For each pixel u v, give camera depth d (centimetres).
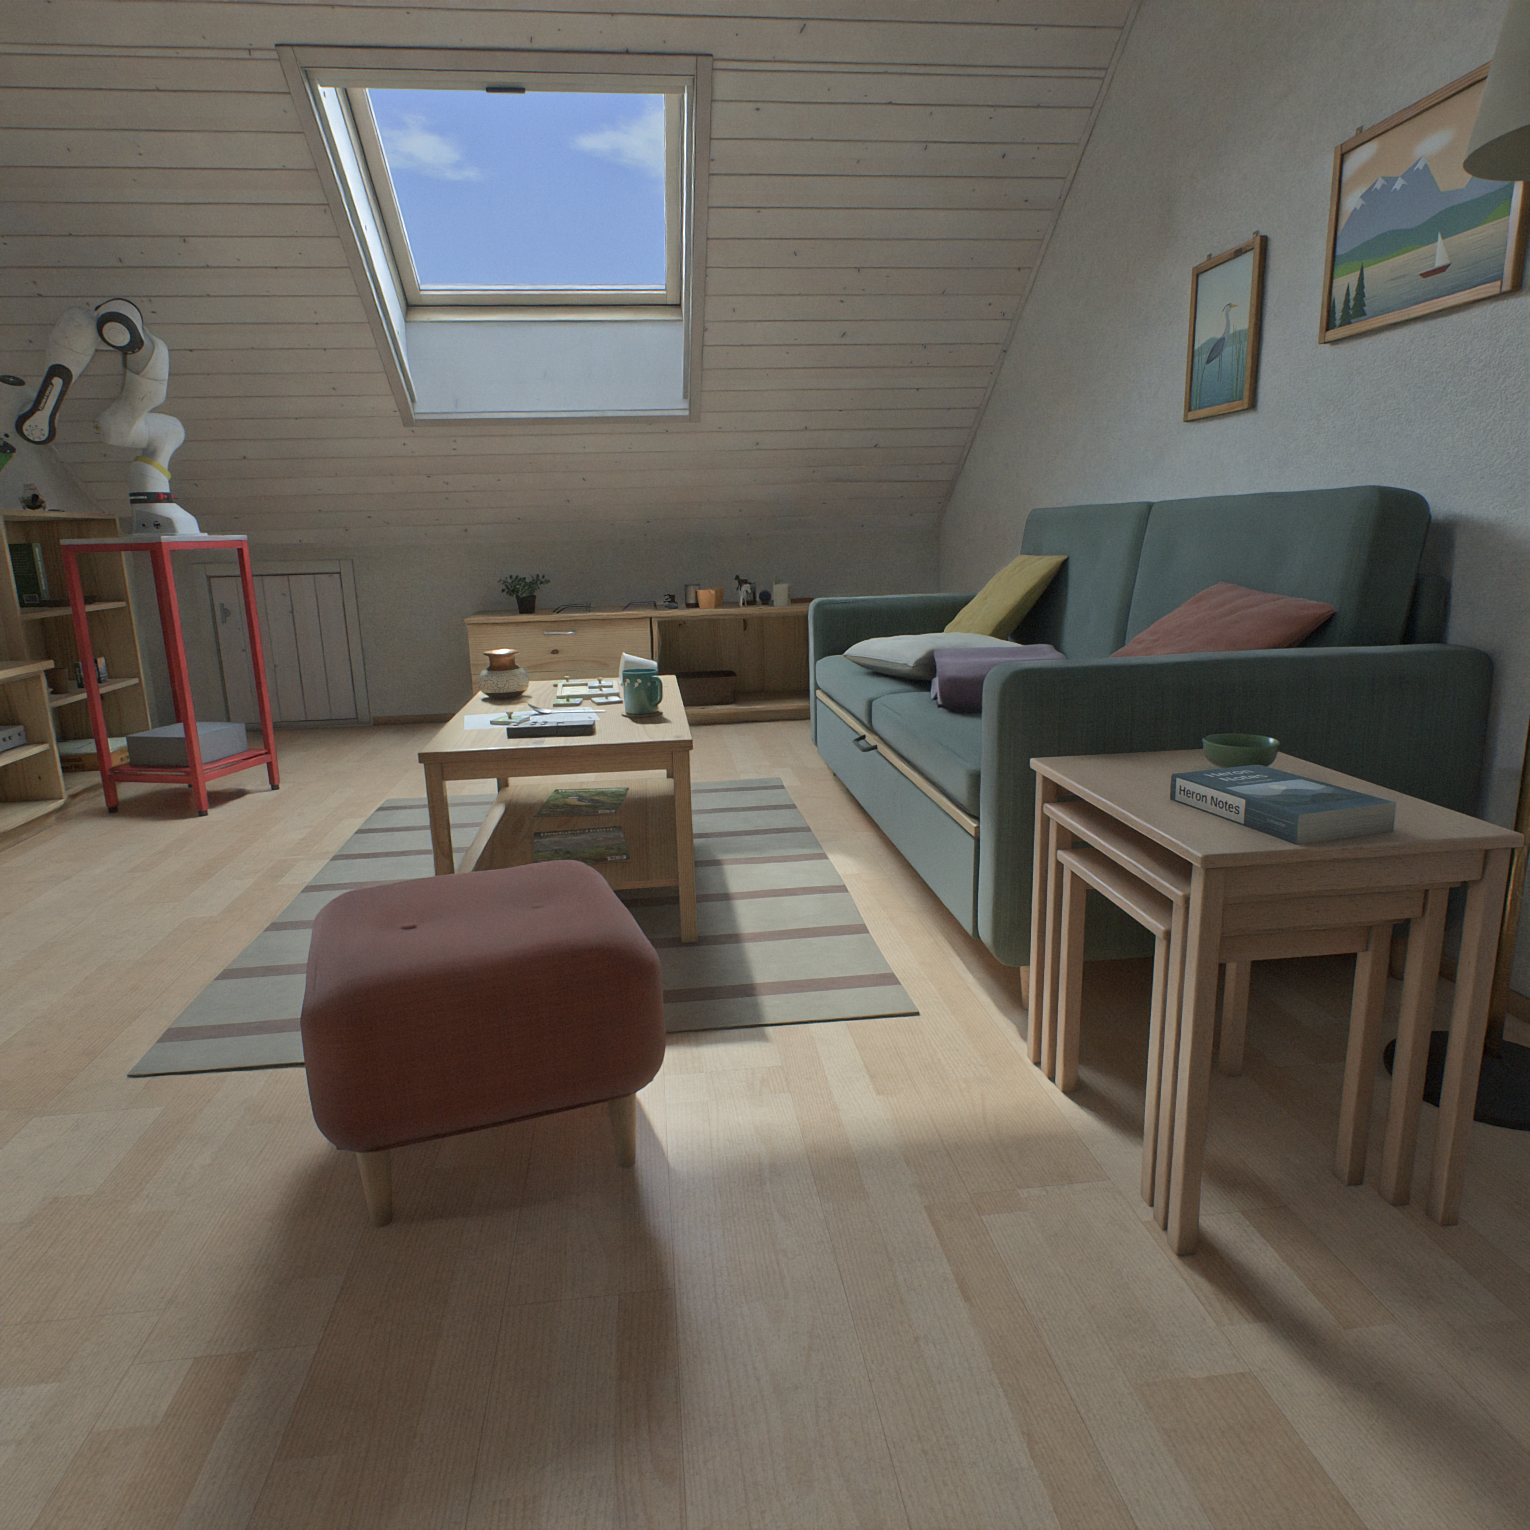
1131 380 302.5
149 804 351.3
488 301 398.5
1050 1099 155.9
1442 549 188.9
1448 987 189.1
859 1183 137.1
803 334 384.1
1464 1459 94.7
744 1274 120.9
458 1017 123.9
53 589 384.3
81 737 396.9
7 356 359.9
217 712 480.4
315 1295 119.5
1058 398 354.6
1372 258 200.6
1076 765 152.3
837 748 316.2
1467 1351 106.9
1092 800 136.4
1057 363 353.9
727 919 230.5
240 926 236.2
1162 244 281.1
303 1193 138.3
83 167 301.4
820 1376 106.0
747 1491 93.5
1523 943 175.8
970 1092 158.4
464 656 489.6
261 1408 104.0
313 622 477.9
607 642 450.6
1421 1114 149.3
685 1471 95.7
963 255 358.2
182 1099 162.7
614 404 410.7
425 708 492.7
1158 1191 126.6
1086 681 167.5
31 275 331.8
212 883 266.9
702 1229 128.9
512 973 127.6
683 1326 113.2
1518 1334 108.9
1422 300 188.6
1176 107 270.4
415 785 368.0
